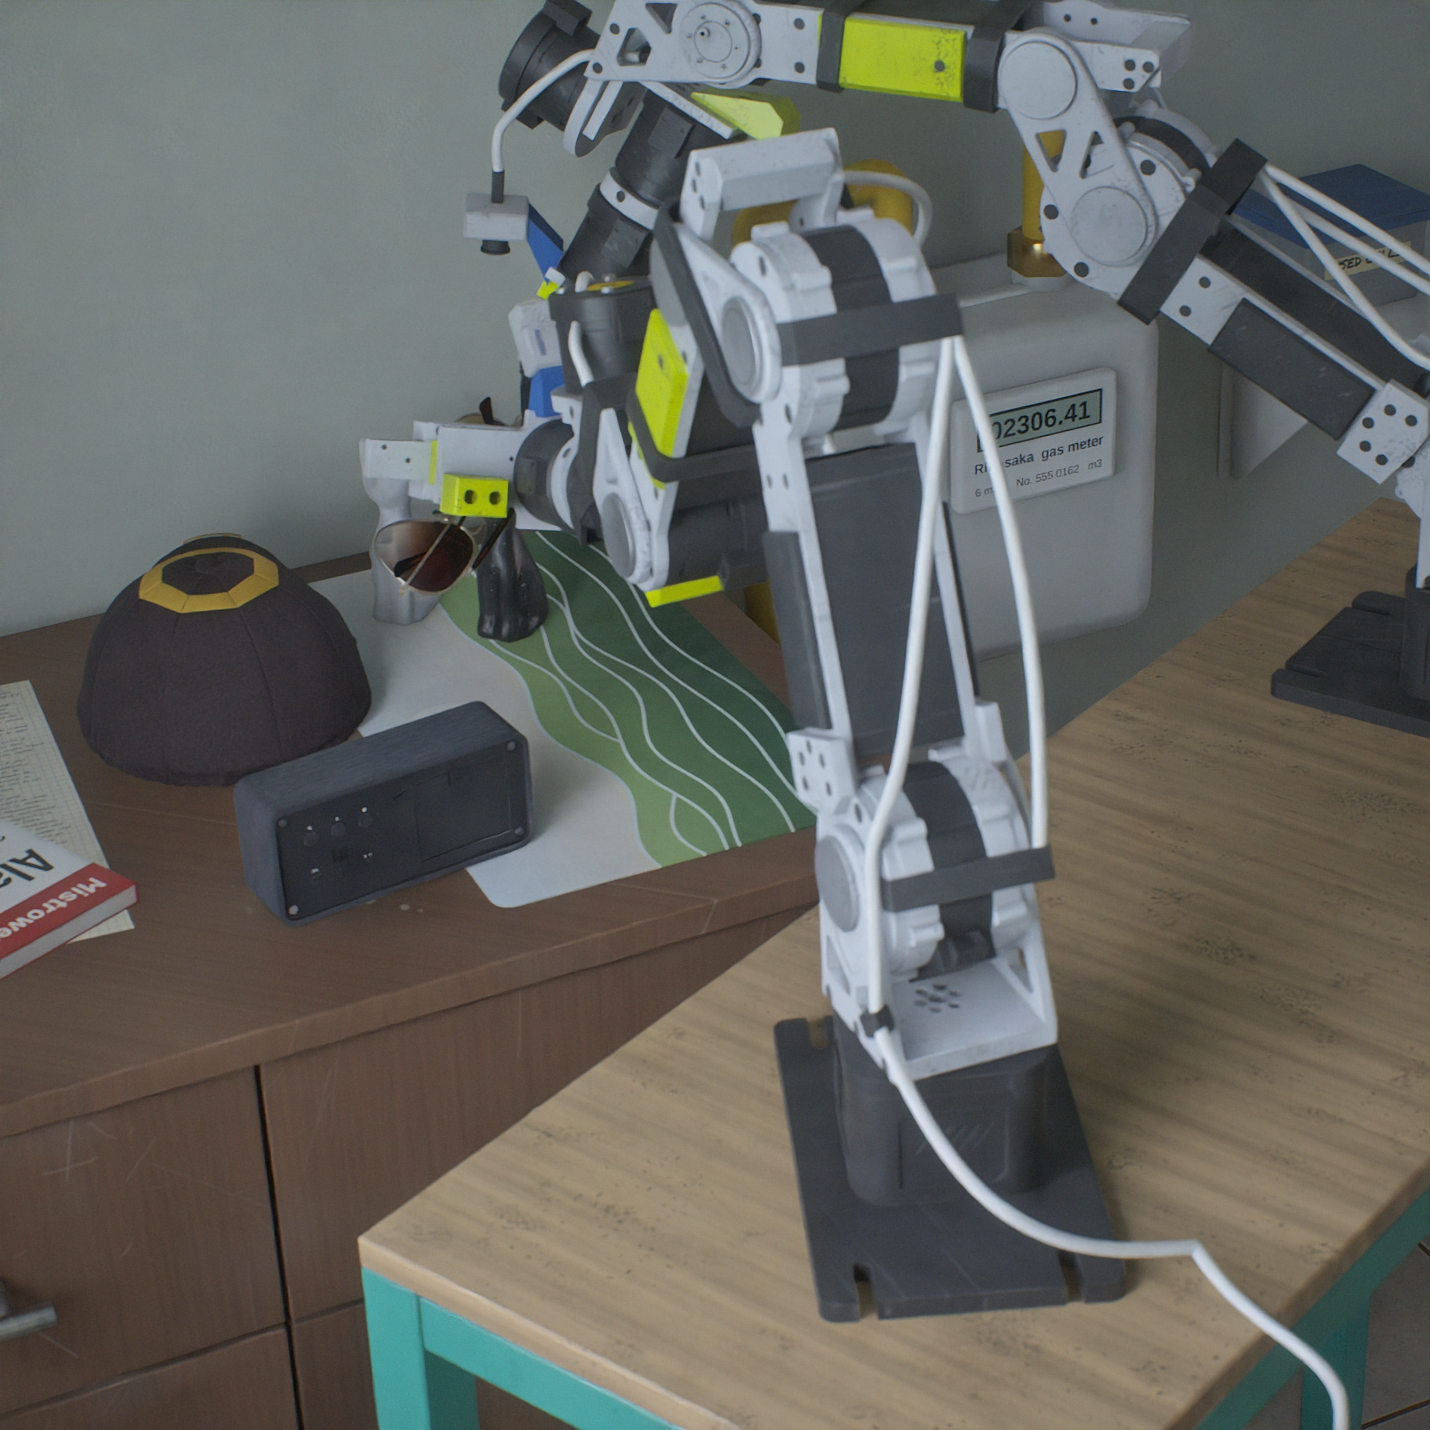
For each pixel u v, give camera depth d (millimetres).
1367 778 1741
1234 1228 1413
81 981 1673
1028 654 1355
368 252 2036
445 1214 1442
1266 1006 1559
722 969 1750
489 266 2076
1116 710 1815
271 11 1943
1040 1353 1347
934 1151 1408
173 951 1694
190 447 2039
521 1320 1378
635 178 1855
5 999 1661
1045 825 1368
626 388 1583
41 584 2035
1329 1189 1435
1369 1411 2635
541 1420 1830
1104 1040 1539
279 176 1989
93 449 2012
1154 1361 1340
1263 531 2448
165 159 1953
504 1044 1708
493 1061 1709
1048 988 1400
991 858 1363
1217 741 1781
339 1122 1683
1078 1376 1334
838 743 1371
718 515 1569
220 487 2060
